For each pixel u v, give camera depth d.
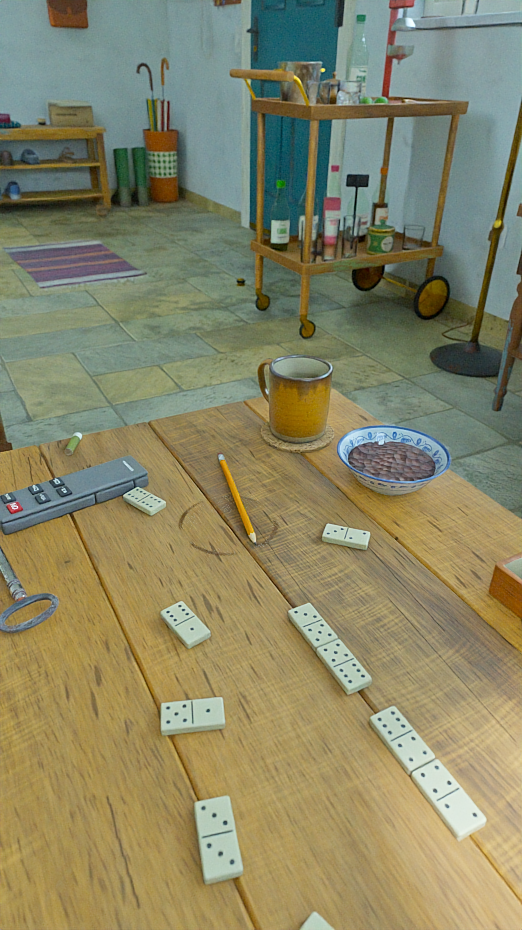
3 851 0.414
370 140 2.893
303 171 3.383
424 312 2.610
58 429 1.818
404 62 2.613
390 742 0.473
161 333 2.476
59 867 0.406
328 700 0.512
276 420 0.837
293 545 0.675
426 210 2.684
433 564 0.653
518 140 1.902
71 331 2.476
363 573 0.639
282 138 3.490
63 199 4.646
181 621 0.570
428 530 0.701
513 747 0.480
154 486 0.766
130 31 4.372
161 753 0.471
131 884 0.398
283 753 0.473
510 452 1.745
